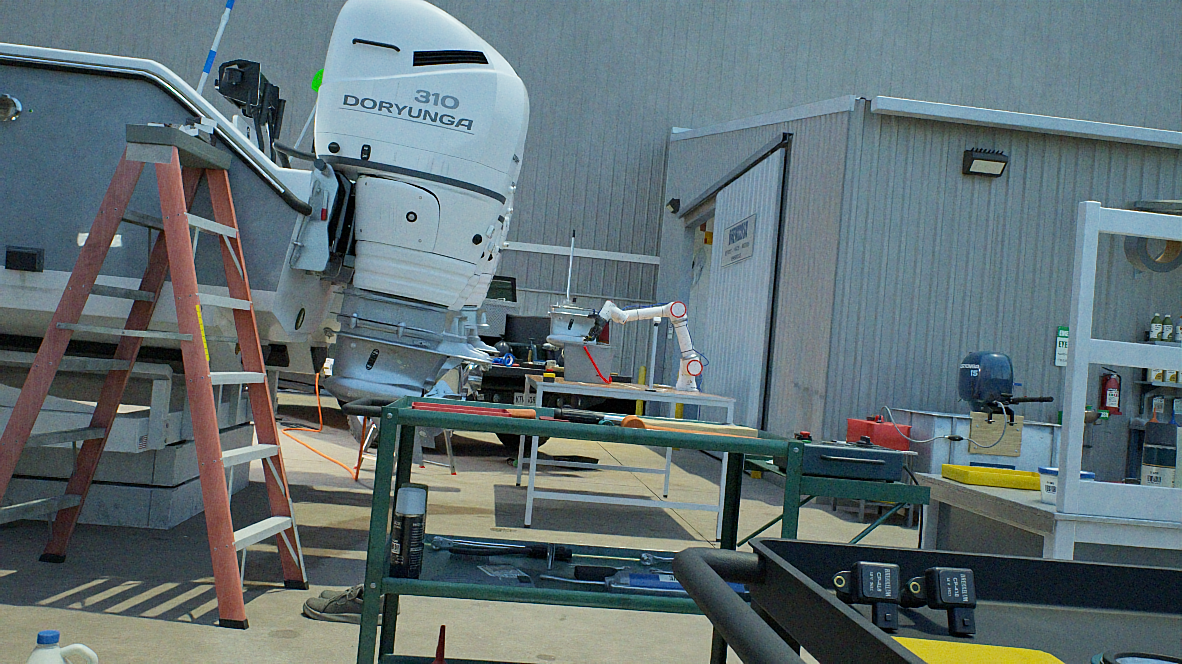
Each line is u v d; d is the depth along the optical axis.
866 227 8.435
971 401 7.680
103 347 4.481
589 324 8.731
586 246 17.797
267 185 4.111
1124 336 8.653
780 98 18.197
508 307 11.058
